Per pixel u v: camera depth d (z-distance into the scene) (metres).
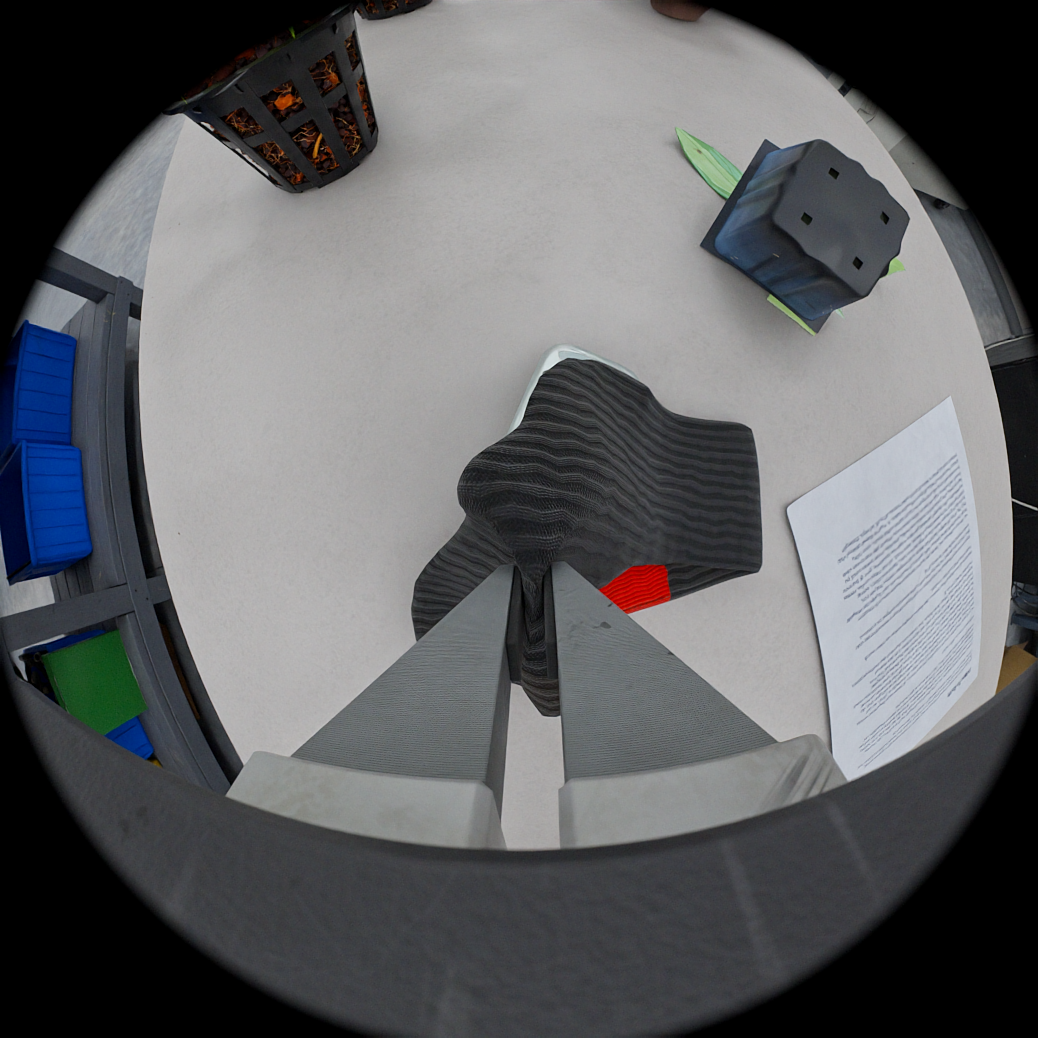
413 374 0.184
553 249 0.179
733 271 0.178
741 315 0.180
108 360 0.799
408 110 0.171
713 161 0.167
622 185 0.175
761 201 0.118
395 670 0.058
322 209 0.178
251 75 0.067
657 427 0.167
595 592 0.080
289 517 0.189
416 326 0.183
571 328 0.182
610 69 0.166
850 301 0.117
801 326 0.179
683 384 0.183
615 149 0.173
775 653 0.191
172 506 0.190
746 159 0.171
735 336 0.181
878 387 0.180
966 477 0.181
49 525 0.617
